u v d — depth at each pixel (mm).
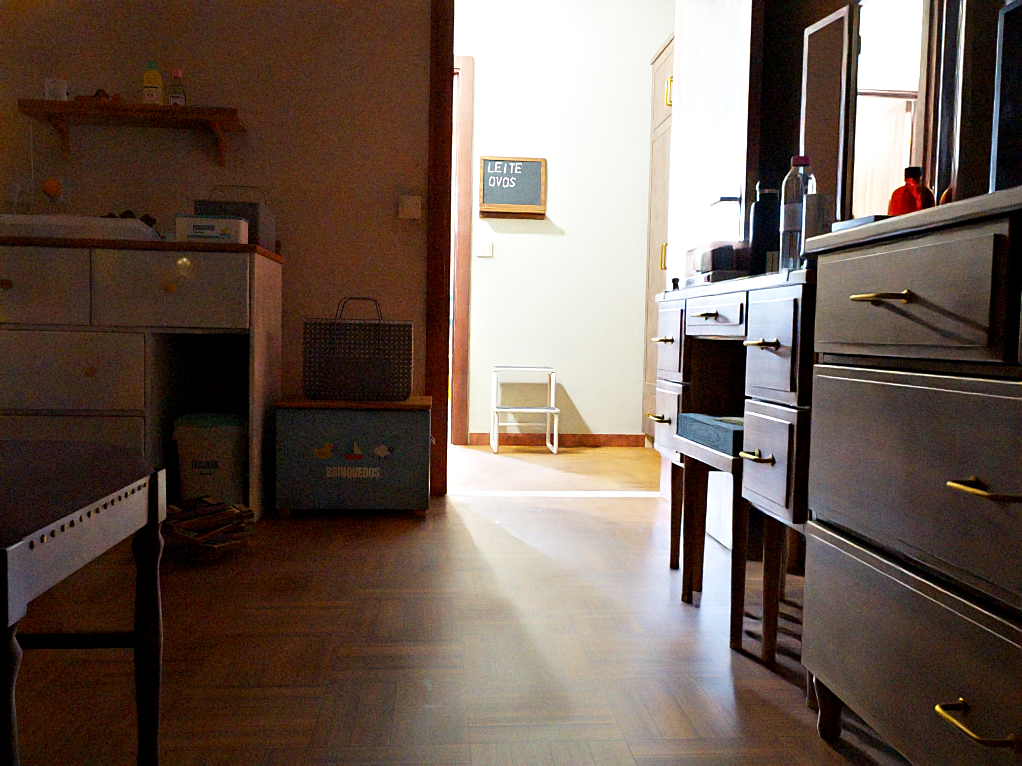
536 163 4797
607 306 4890
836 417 1265
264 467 2946
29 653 1659
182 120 3035
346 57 3207
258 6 3167
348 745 1320
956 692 966
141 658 1169
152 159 3165
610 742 1348
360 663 1645
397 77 3229
